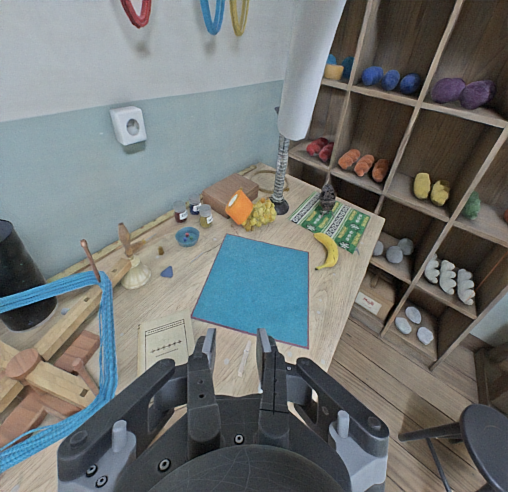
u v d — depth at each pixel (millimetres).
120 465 83
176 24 686
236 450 53
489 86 988
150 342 523
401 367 1446
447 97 940
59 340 438
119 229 580
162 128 764
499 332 1432
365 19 970
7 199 511
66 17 491
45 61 488
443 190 1114
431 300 1597
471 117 899
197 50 772
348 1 1237
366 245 898
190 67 772
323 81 1164
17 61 456
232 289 680
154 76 686
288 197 1095
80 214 646
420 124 1258
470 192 987
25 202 538
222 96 934
